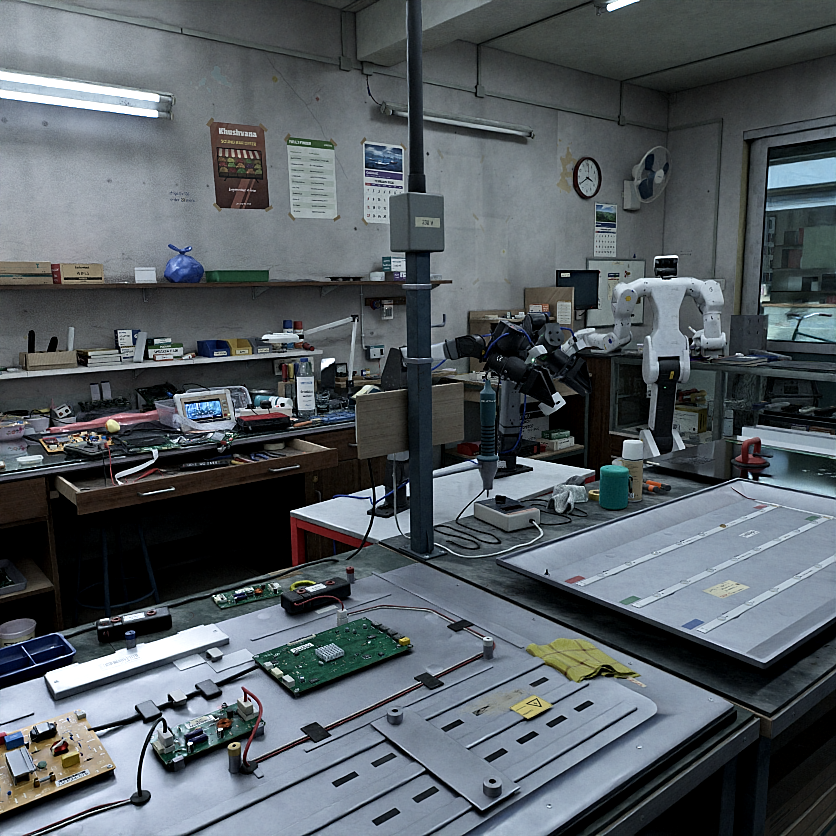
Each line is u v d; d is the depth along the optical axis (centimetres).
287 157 398.8
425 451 165.5
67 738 92.7
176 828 77.7
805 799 141.6
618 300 401.1
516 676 107.1
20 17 314.3
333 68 409.5
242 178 384.4
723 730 101.5
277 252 402.1
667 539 170.7
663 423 411.6
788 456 245.9
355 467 335.0
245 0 373.9
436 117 446.3
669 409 409.0
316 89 404.6
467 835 77.0
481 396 177.3
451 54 459.0
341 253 427.3
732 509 192.4
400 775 85.5
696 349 461.4
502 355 191.0
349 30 412.7
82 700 103.0
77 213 337.6
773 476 221.1
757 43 478.2
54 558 261.0
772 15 428.1
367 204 434.1
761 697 109.4
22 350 330.4
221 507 393.5
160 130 355.9
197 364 381.8
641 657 122.0
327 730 95.1
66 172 332.6
